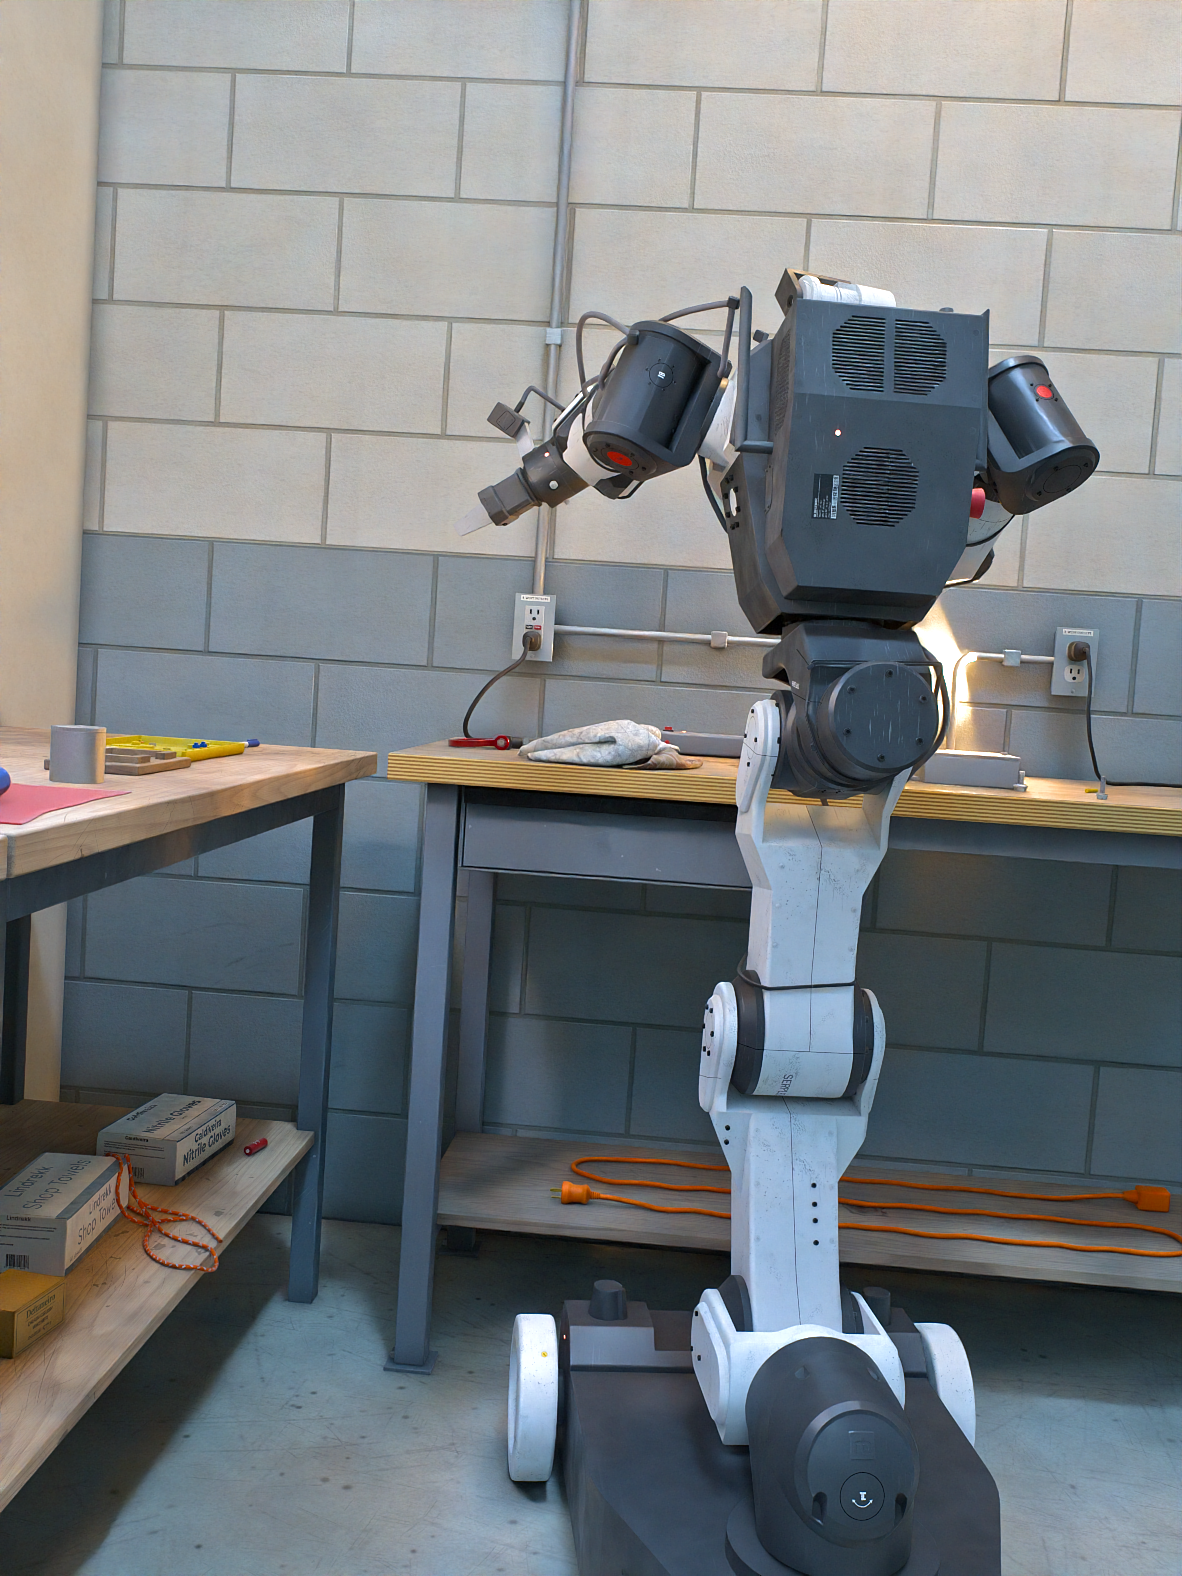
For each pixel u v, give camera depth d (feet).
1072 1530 6.368
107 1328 5.570
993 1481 5.619
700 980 9.034
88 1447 6.509
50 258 8.440
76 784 5.259
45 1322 5.470
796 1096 6.034
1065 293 8.613
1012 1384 7.685
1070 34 8.516
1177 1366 8.023
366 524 8.995
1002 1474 6.789
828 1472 4.758
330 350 8.941
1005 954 8.891
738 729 8.916
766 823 5.818
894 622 5.888
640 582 8.900
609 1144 8.776
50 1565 5.666
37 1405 4.981
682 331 5.604
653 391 5.568
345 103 8.837
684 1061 9.074
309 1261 8.065
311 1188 8.037
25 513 8.358
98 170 8.969
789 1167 5.823
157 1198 6.904
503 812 7.223
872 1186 8.342
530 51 8.739
